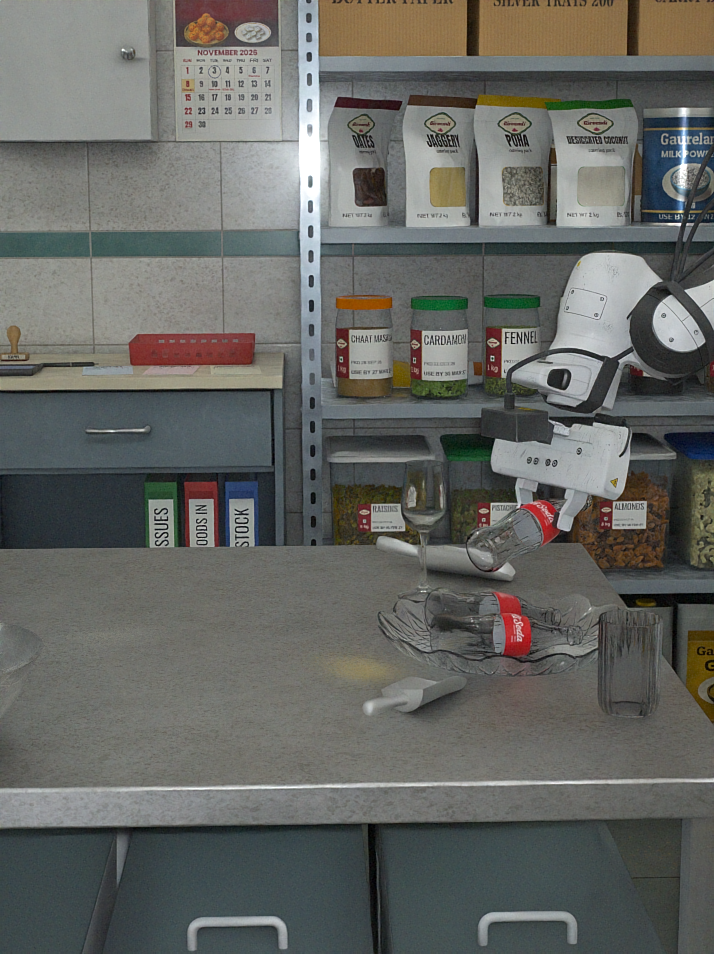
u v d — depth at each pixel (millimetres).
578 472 1913
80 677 1904
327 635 2069
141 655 1988
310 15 3387
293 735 1709
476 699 1821
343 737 1702
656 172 3567
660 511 3672
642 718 1756
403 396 3653
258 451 3564
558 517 1937
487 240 3482
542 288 3959
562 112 3568
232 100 3857
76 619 2146
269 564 2435
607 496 1892
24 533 4008
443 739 1695
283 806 1576
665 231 3490
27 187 3881
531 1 3430
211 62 3841
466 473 4032
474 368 3803
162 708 1795
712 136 3536
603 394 1932
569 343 1940
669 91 3887
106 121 3712
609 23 3446
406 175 3530
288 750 1665
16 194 3883
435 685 1776
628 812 1588
